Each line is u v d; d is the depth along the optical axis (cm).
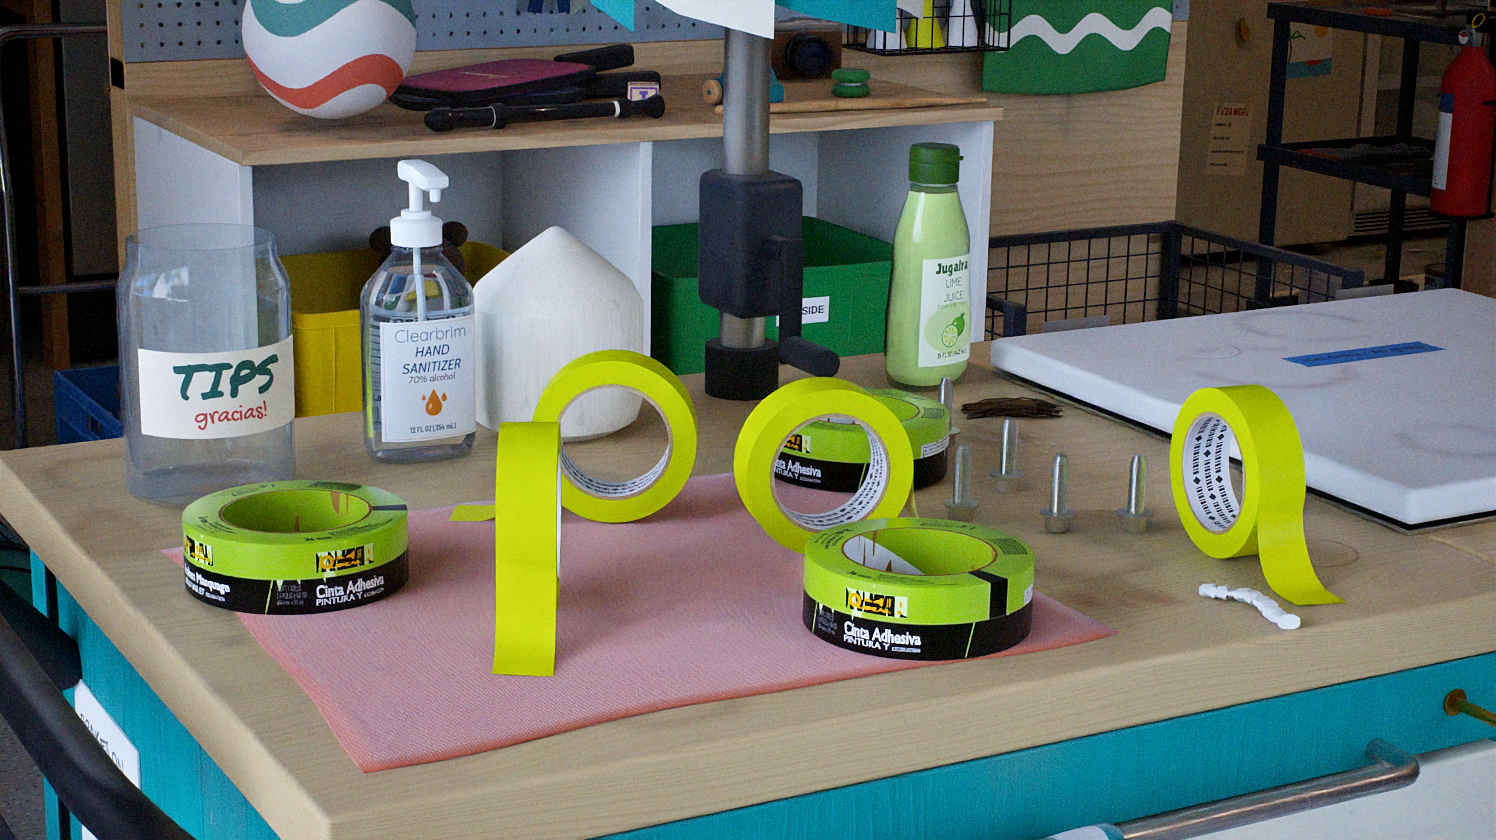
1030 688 118.8
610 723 112.7
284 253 338.3
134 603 127.3
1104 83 393.9
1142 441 161.7
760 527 141.6
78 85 540.7
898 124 327.2
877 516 136.6
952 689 117.6
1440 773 133.2
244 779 111.6
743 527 141.6
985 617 121.1
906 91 348.4
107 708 145.0
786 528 135.5
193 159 302.3
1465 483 143.9
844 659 120.9
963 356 174.1
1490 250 487.5
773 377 170.8
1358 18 514.5
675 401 139.7
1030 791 120.3
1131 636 125.3
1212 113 681.0
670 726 112.4
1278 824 128.1
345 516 133.5
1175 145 410.3
